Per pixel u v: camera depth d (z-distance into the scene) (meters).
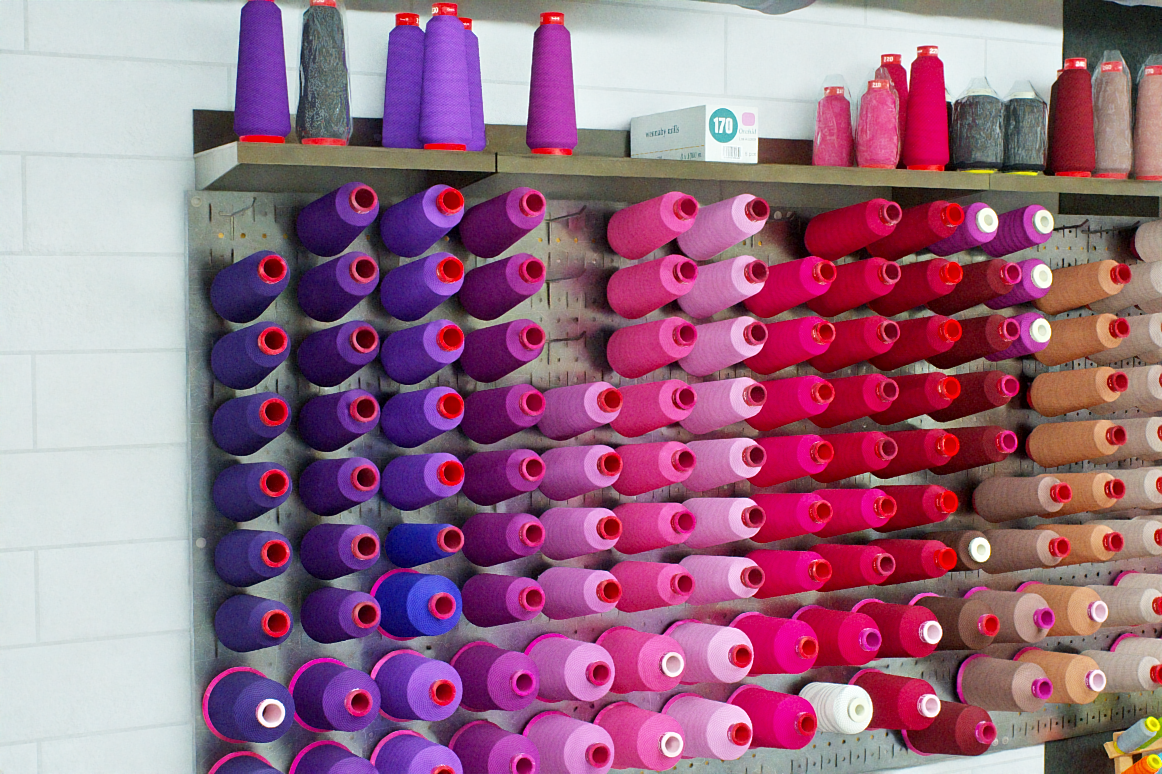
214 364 1.774
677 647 1.980
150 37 1.781
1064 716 2.444
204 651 1.833
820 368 2.143
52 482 1.765
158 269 1.801
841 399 2.084
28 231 1.737
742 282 1.942
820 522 2.001
